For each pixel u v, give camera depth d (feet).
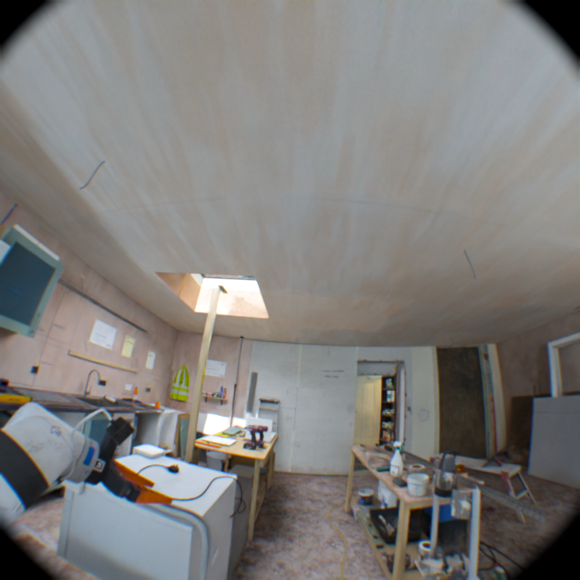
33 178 3.135
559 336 7.214
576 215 2.579
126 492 0.714
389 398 14.917
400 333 10.549
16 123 2.020
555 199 2.493
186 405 12.133
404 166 2.931
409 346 13.042
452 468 3.052
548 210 2.742
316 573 2.998
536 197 2.617
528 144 1.943
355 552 3.666
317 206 3.997
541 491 4.259
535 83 1.307
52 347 5.246
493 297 6.234
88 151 2.807
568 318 6.797
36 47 1.247
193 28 1.478
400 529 2.570
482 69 1.428
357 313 8.499
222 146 2.979
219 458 9.840
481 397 10.878
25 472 0.312
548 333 7.933
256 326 11.232
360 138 2.669
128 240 5.353
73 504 1.510
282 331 11.590
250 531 4.211
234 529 2.986
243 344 13.802
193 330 13.821
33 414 0.582
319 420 11.488
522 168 2.285
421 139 2.461
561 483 4.196
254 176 3.497
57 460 0.437
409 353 12.779
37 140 2.393
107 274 7.515
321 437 11.022
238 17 1.412
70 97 1.919
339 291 6.976
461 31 1.191
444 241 4.273
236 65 1.896
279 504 6.472
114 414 6.121
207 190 3.810
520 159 2.179
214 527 2.066
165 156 3.100
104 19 1.222
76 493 1.582
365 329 10.247
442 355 12.546
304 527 4.958
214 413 11.908
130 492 0.733
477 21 1.064
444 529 3.337
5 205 3.485
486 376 11.357
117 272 7.256
